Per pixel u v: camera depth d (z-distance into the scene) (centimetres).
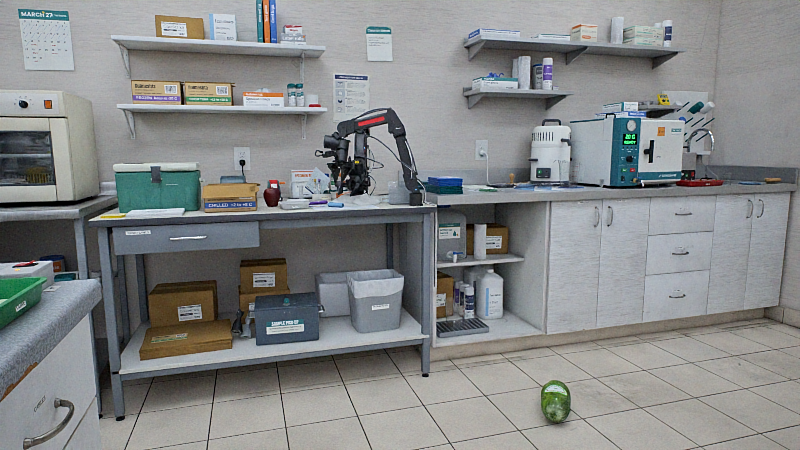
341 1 278.4
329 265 297.0
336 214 220.8
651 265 287.7
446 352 267.5
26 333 61.8
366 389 235.8
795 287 313.3
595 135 290.1
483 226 282.3
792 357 268.7
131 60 253.1
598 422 206.2
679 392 231.1
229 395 231.0
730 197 297.7
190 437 197.2
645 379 244.2
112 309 202.9
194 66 261.7
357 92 287.6
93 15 245.8
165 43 238.7
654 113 342.9
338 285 269.9
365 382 242.9
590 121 293.7
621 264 281.5
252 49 254.1
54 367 71.0
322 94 282.4
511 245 302.2
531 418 209.5
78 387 80.2
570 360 266.7
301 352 228.0
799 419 207.5
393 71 292.1
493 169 317.4
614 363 262.6
